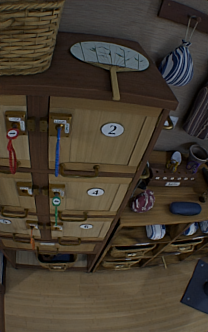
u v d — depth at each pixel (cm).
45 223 79.6
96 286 141.0
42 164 54.8
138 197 83.0
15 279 130.6
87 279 143.6
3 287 118.7
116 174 60.7
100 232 89.5
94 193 66.8
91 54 50.9
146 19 64.3
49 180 59.9
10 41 32.2
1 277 120.6
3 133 46.1
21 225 80.7
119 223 84.0
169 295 142.8
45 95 38.9
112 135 50.0
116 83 40.9
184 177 95.8
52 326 112.7
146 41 71.1
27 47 34.4
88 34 65.6
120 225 83.2
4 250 105.5
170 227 113.5
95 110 44.6
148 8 60.9
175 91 88.8
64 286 136.3
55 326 113.2
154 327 122.7
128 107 44.4
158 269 157.9
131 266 149.3
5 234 86.6
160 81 48.1
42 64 39.2
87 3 58.4
